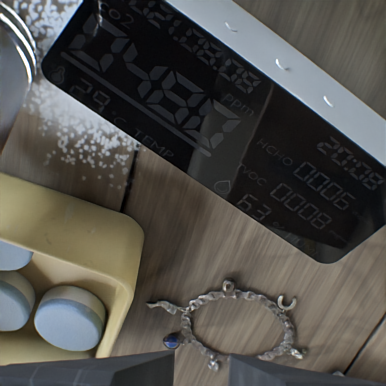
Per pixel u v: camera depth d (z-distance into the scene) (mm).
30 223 325
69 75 258
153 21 239
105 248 329
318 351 405
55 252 315
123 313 332
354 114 278
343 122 265
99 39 247
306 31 280
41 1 289
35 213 331
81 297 387
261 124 260
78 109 321
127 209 356
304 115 254
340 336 394
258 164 271
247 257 365
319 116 254
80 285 393
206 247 365
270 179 275
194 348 414
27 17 294
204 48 243
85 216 342
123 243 336
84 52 251
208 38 241
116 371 133
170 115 263
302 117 255
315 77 276
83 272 385
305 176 272
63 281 393
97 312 389
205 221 354
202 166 276
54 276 391
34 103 323
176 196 346
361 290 369
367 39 278
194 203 347
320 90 271
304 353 403
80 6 239
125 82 256
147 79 254
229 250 364
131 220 351
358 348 399
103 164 340
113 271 318
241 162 272
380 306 374
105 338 377
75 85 260
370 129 279
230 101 255
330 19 276
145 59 249
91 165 341
